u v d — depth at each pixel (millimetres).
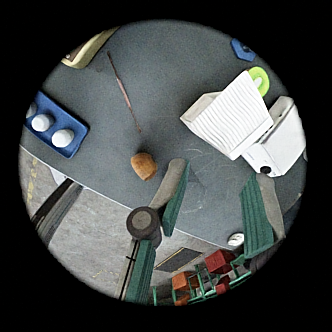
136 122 229
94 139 237
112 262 2061
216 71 205
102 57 180
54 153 240
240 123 121
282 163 241
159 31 170
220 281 1784
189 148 265
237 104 116
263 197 59
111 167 267
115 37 168
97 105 212
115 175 276
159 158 268
